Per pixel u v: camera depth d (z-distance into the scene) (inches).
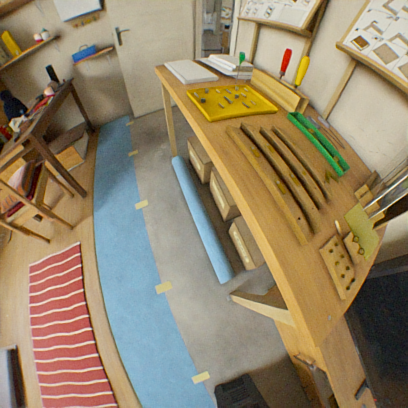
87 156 53.06
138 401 18.03
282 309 10.54
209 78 19.77
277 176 11.10
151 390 20.23
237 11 21.06
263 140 12.05
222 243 39.35
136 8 26.70
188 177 43.93
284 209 9.35
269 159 11.53
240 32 25.05
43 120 23.06
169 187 46.86
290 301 7.46
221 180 36.70
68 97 42.87
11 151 16.19
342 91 13.09
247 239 31.65
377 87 8.35
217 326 29.55
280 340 27.18
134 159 52.33
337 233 8.93
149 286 33.11
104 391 17.39
